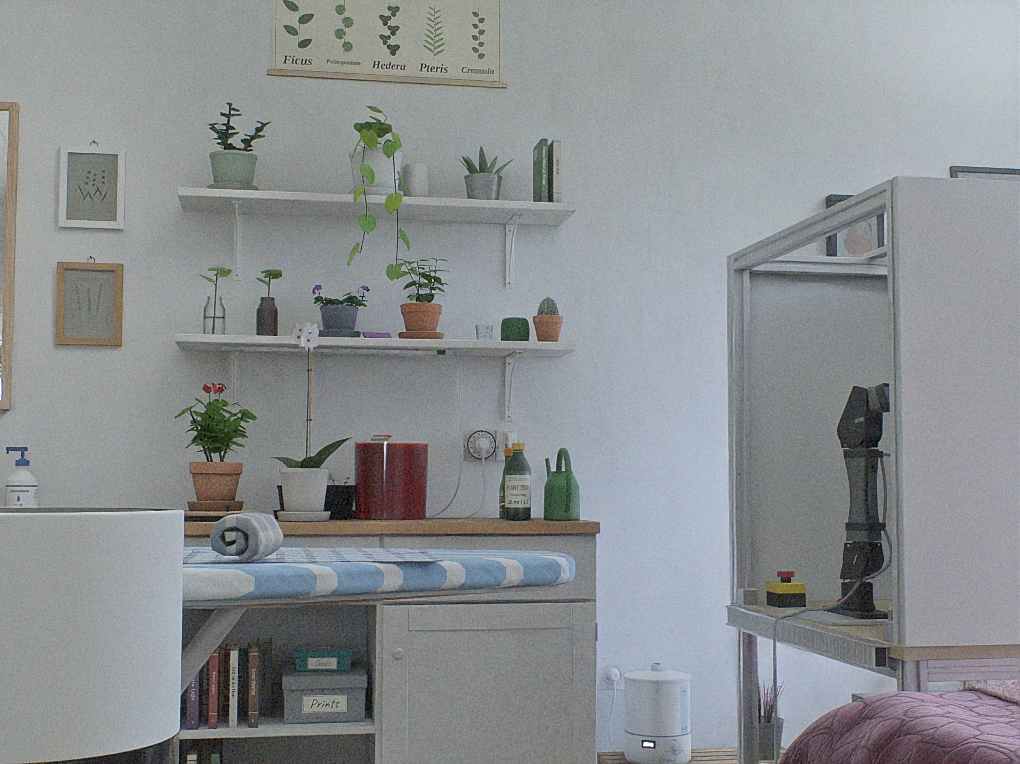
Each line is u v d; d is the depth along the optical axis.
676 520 3.589
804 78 3.741
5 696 1.001
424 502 3.245
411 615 3.097
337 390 3.451
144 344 3.373
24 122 3.357
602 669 3.516
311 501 3.102
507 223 3.536
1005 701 1.863
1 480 3.290
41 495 3.304
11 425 3.303
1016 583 2.322
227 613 1.428
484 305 3.535
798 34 3.746
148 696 1.070
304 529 3.046
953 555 2.302
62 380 3.331
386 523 3.080
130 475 3.345
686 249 3.645
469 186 3.409
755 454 3.148
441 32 3.560
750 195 3.689
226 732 3.036
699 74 3.686
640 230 3.625
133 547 1.060
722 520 3.612
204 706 3.203
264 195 3.252
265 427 3.412
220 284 3.416
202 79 3.443
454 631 3.118
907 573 2.283
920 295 2.323
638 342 3.603
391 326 3.487
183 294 3.398
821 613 2.741
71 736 1.016
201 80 3.442
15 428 3.304
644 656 3.548
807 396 3.184
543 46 3.612
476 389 3.516
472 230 3.543
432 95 3.548
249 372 3.414
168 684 1.099
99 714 1.030
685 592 3.580
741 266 3.082
